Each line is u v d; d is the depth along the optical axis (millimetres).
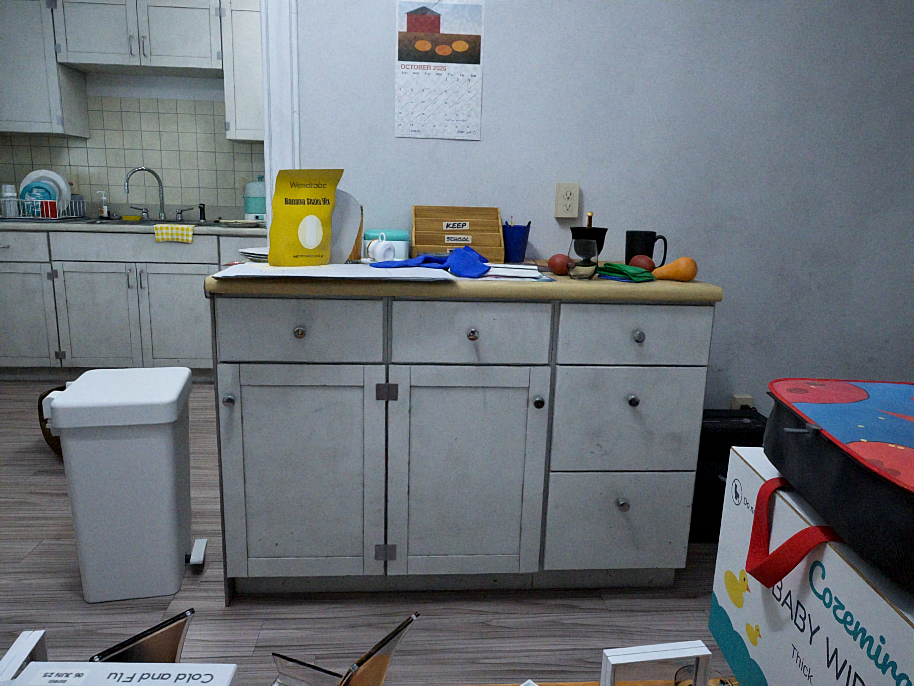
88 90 4071
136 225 3684
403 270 1750
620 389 1765
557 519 1834
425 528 1817
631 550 1871
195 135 4168
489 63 2156
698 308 1732
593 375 1751
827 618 709
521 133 2211
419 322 1687
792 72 2231
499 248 2104
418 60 2136
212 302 1658
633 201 2286
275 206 1703
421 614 1837
